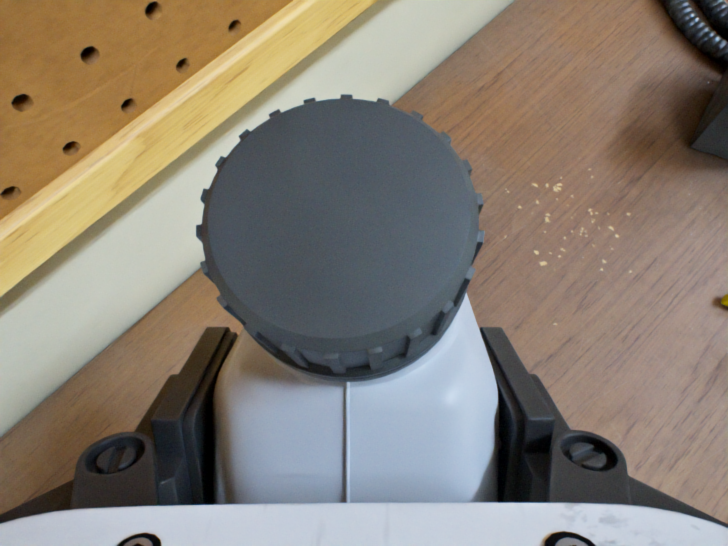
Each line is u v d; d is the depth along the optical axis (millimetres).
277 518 56
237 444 88
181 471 93
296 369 80
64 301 273
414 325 63
